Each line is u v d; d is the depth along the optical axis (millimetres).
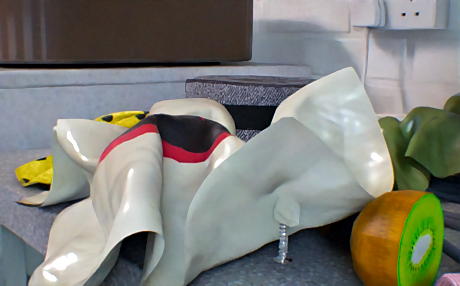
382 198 282
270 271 327
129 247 363
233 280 314
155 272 304
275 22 1126
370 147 343
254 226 328
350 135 349
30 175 523
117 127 452
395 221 266
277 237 337
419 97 894
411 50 900
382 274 268
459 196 471
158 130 331
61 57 763
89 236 361
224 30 919
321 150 294
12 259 649
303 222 329
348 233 364
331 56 1024
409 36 900
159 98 833
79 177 456
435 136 485
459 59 837
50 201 440
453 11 838
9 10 743
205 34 897
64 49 764
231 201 316
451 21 842
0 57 761
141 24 828
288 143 291
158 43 849
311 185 308
